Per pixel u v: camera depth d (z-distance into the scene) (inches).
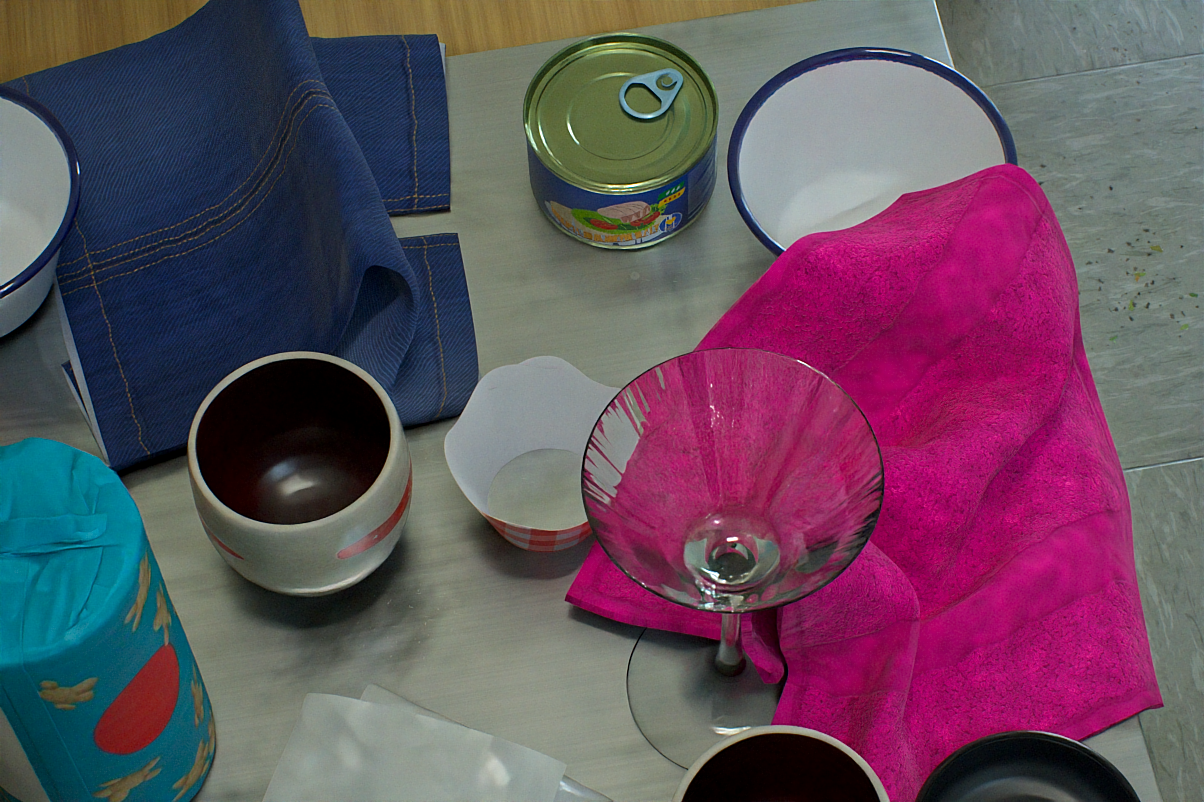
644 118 51.97
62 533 42.31
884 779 46.09
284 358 47.90
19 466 42.92
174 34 54.93
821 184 53.01
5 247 52.79
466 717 48.00
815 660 47.33
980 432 48.68
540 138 51.78
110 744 44.15
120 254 52.67
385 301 50.16
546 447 50.52
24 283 49.57
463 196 53.27
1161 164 77.73
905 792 46.28
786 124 51.84
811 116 52.10
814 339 49.74
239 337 51.40
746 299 49.48
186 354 51.40
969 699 47.76
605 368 51.34
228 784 47.48
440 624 48.87
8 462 42.96
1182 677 70.10
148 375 51.19
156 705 44.45
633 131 51.83
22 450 43.06
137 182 53.41
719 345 49.97
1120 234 76.62
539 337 51.70
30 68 58.88
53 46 59.15
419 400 50.68
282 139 51.93
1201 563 71.65
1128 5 80.46
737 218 52.89
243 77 53.32
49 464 42.94
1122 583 48.97
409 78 54.31
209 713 47.29
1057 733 47.42
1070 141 78.17
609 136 51.79
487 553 49.53
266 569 47.17
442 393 50.79
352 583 48.18
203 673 48.51
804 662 47.42
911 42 54.82
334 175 50.17
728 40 54.94
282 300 51.25
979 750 46.47
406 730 46.43
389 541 47.84
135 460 50.15
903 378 50.20
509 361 51.46
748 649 46.79
